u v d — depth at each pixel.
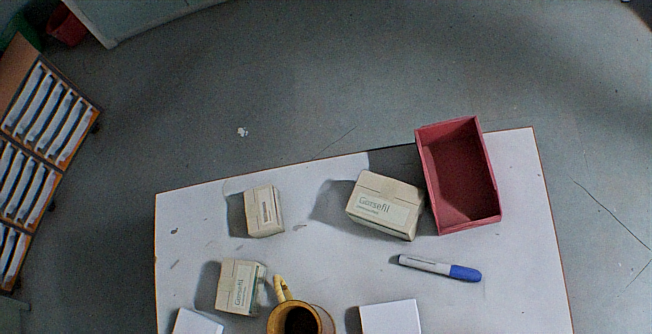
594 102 1.721
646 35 1.791
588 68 1.758
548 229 0.837
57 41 2.042
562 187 1.647
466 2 1.859
